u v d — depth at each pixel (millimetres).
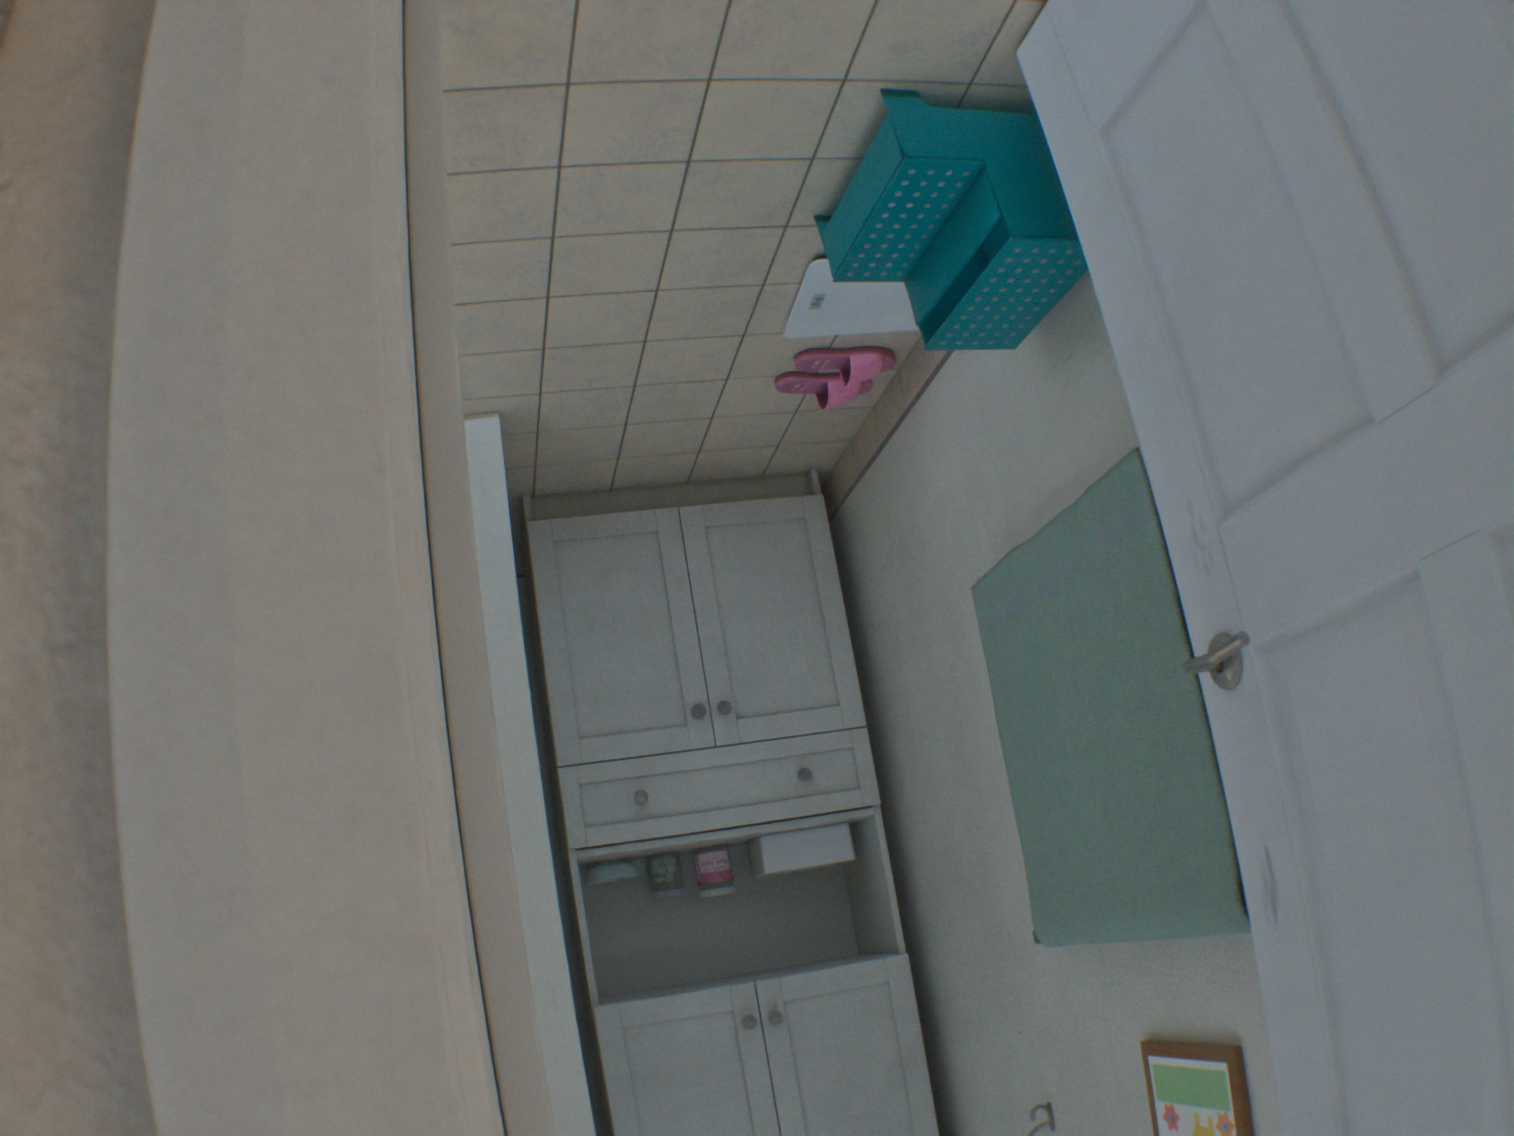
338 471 231
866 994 2893
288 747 211
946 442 2558
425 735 227
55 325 237
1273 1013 1304
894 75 1720
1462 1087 992
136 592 211
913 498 2782
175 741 205
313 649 219
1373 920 1139
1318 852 1233
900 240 1940
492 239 1975
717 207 2003
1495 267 908
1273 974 1305
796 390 2727
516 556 3457
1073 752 1952
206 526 218
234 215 237
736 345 2517
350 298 242
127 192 234
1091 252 1564
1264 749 1312
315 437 231
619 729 2973
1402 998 1090
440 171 319
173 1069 188
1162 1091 1846
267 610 217
